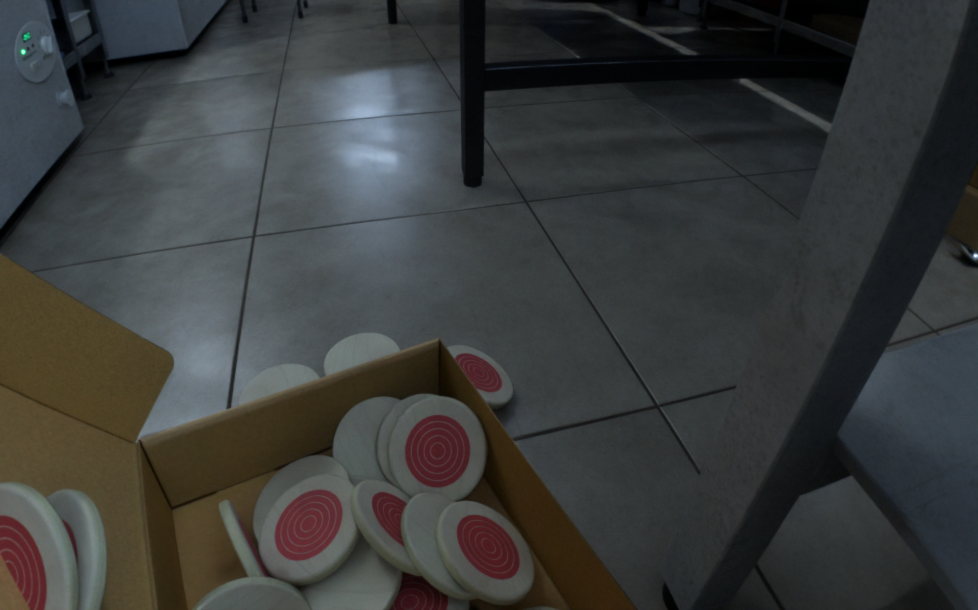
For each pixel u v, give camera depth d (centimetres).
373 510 45.3
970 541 25.6
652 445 60.5
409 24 226.9
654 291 82.9
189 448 48.2
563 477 57.1
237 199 103.7
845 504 54.2
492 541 47.9
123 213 99.6
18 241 91.9
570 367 69.9
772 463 31.0
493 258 89.1
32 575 26.2
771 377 30.2
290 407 52.3
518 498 50.6
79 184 109.7
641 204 104.5
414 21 231.8
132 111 145.2
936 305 81.4
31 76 101.6
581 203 104.4
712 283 84.8
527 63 99.4
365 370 55.2
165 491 49.1
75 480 35.9
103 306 77.6
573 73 100.8
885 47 20.1
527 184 110.3
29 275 33.4
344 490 48.5
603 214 101.2
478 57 94.5
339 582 43.6
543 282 84.2
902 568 48.2
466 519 48.5
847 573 48.3
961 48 17.1
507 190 108.1
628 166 118.1
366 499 46.0
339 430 55.1
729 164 120.5
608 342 73.7
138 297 79.5
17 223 97.3
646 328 76.1
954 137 19.6
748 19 258.2
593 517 53.6
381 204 102.7
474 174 107.3
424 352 58.5
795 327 27.9
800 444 30.4
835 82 181.3
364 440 55.1
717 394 66.5
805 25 183.7
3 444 32.2
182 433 47.0
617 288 83.3
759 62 109.7
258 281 83.0
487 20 235.0
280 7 263.2
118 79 171.6
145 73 175.6
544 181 111.5
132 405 42.5
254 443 52.1
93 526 29.0
